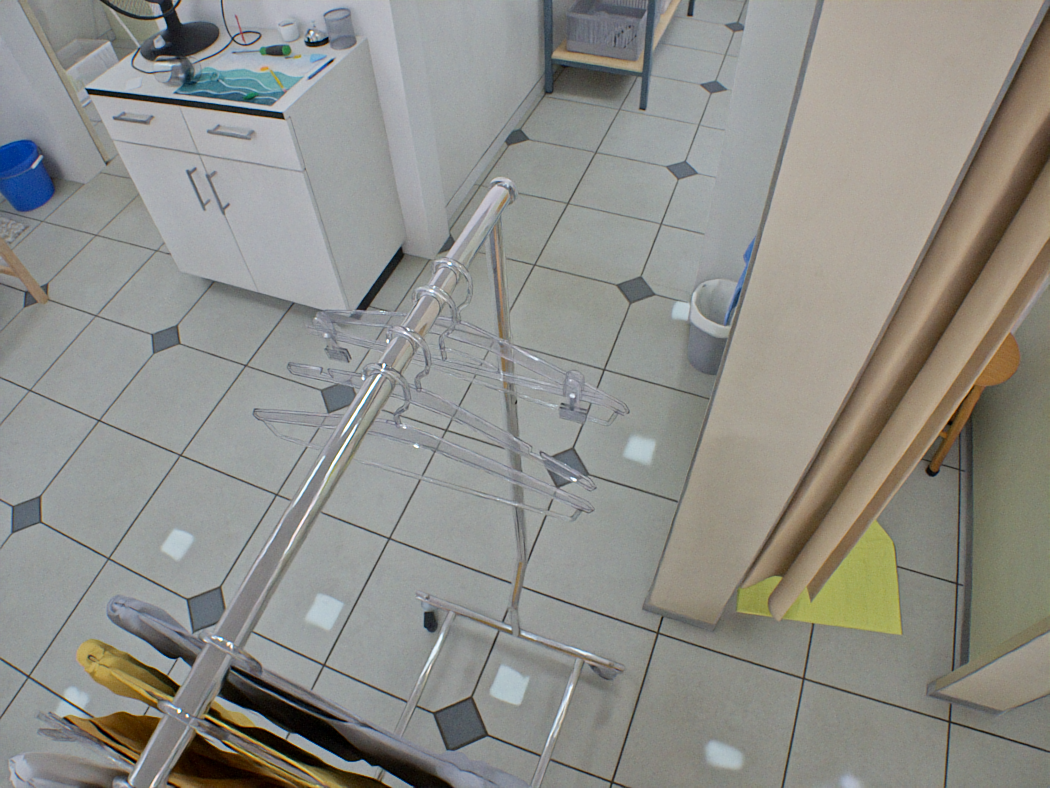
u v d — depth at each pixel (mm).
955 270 814
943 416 1068
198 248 2391
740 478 1192
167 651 681
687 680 1701
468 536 1969
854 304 817
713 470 1203
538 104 3344
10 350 2482
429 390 2289
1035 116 630
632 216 2791
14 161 3042
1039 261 818
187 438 2202
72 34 3904
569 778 1569
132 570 1920
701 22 3898
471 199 2894
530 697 1691
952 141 617
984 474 1883
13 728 1636
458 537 1968
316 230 2069
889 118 627
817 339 884
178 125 1914
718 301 2231
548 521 1990
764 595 1822
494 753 1610
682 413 2200
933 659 1688
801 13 1493
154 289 2647
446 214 2773
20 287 2707
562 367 2329
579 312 2477
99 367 2407
